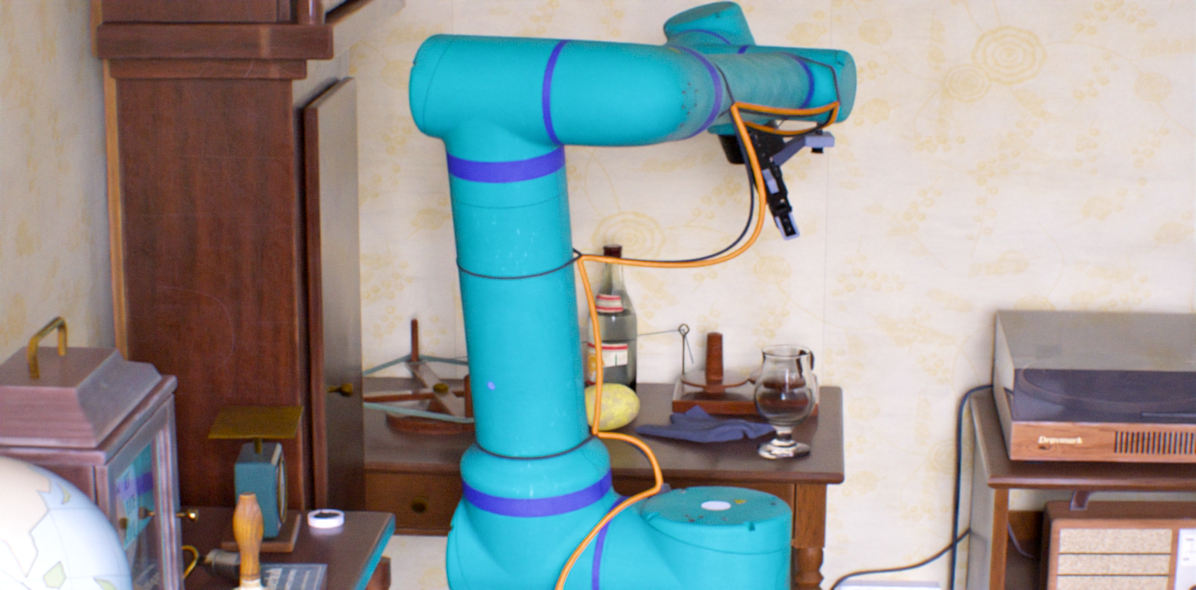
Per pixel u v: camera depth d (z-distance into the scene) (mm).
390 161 3878
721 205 3864
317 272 2818
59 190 2690
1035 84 3784
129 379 2124
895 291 3882
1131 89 3776
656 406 3774
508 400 2757
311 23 2628
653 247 3888
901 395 3926
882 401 3930
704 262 2720
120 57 2647
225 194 2753
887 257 3869
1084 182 3818
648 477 3467
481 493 2809
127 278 2786
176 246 2772
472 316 2732
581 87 2562
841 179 3841
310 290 2824
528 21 3807
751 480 3459
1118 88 3777
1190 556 3512
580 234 3890
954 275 3870
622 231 3885
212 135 2736
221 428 2530
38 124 2605
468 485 2825
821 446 3574
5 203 2504
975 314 3884
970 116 3803
